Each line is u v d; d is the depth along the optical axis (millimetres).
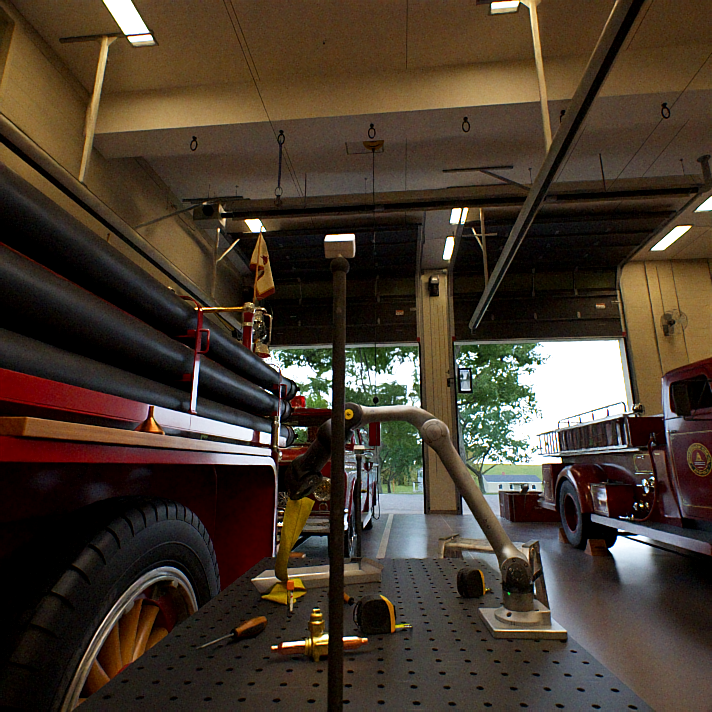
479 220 9612
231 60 6047
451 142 7578
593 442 6078
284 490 2737
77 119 6337
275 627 1000
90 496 1322
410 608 1134
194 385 1562
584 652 864
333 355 608
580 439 7067
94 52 5929
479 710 659
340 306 622
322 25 5568
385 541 6926
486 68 6044
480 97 5944
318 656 828
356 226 9869
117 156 6879
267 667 801
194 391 1561
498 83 5969
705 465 4007
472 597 1225
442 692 711
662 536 4239
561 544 6649
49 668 829
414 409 1168
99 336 1132
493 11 5391
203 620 1046
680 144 7628
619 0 3000
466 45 5834
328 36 5710
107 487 1399
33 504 1118
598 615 3474
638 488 5313
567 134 4107
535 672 780
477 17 5470
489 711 656
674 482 4419
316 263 11568
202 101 6364
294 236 10099
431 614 1087
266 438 2389
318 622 849
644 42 5794
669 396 4498
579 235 10090
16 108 5321
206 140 6543
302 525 1309
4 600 855
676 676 2463
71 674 894
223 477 2206
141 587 1142
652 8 5364
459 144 7625
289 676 766
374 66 6139
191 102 6379
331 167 8209
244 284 12710
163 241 8578
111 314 1162
